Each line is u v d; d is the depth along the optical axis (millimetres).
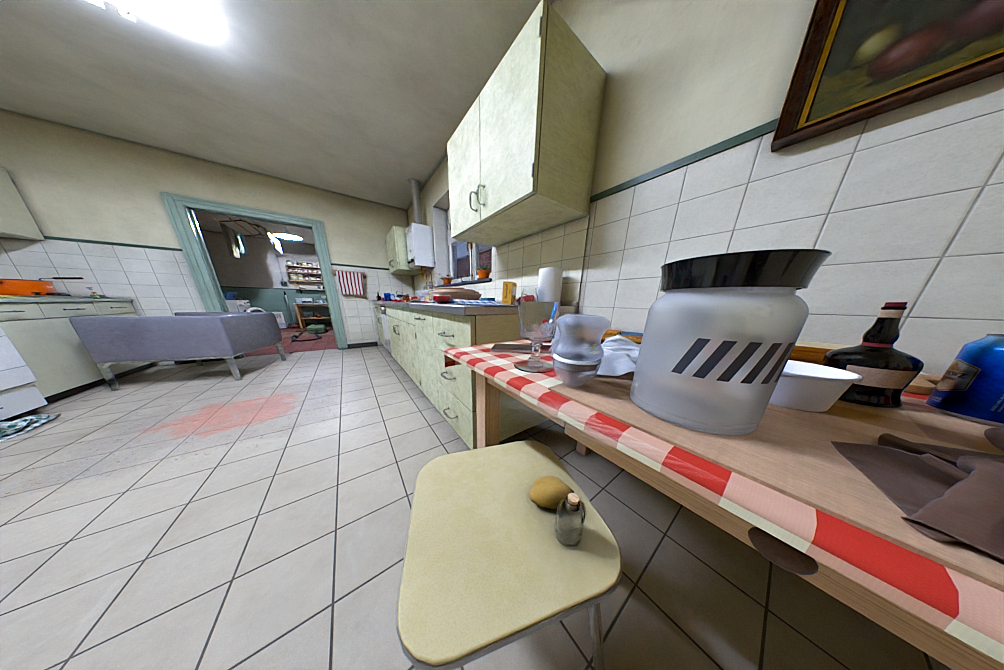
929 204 396
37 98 1387
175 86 1291
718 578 544
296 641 432
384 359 2493
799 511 125
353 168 2069
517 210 877
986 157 357
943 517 109
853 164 447
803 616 480
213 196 2054
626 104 748
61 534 617
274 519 670
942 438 193
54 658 407
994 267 364
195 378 1811
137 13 933
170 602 484
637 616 476
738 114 556
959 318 391
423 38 1033
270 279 4736
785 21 483
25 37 1058
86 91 1333
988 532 103
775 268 151
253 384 1708
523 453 492
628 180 779
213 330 1635
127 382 1702
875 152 427
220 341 1666
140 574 532
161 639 432
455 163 1104
